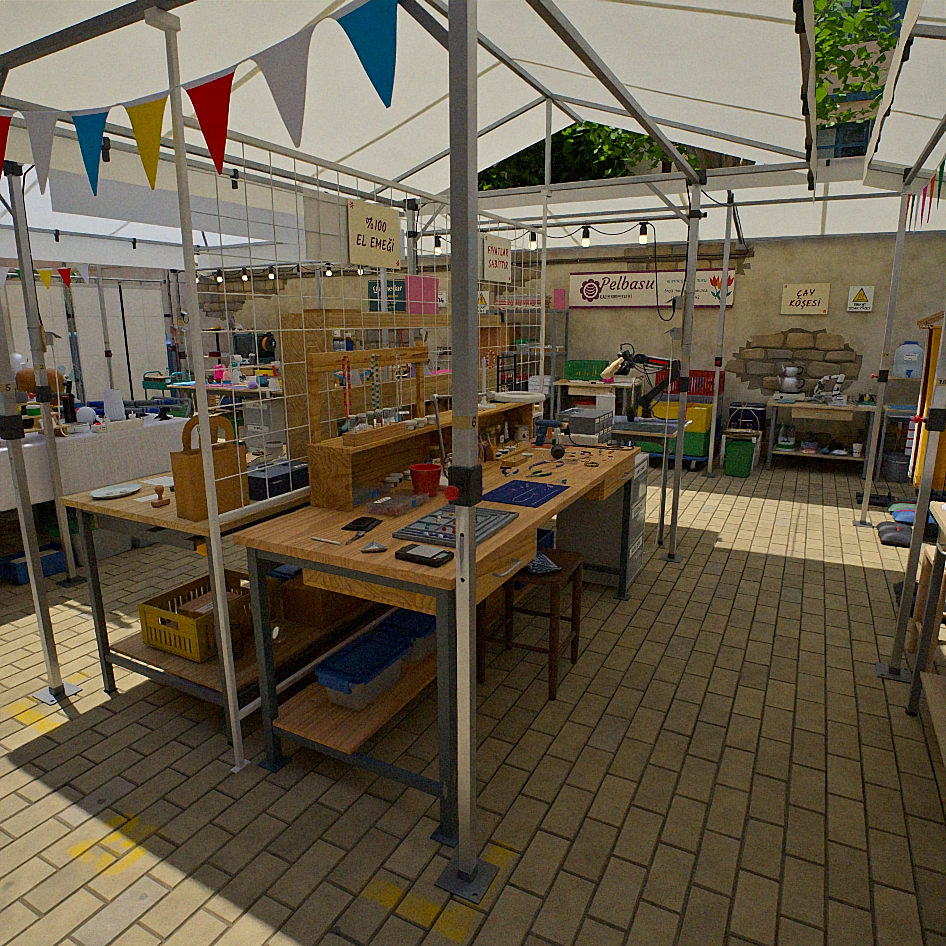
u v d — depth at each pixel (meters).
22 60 1.708
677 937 1.405
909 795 1.816
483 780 1.910
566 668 2.531
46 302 7.312
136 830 1.703
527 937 1.410
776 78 2.157
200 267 6.566
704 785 1.876
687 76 2.408
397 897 1.508
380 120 3.227
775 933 1.409
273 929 1.422
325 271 8.426
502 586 2.905
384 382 2.421
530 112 3.659
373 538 1.755
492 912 1.468
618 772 1.936
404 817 1.761
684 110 2.945
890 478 5.459
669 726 2.157
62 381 4.352
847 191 4.871
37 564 2.217
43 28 1.999
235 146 3.082
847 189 4.842
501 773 1.936
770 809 1.777
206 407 1.703
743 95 2.447
